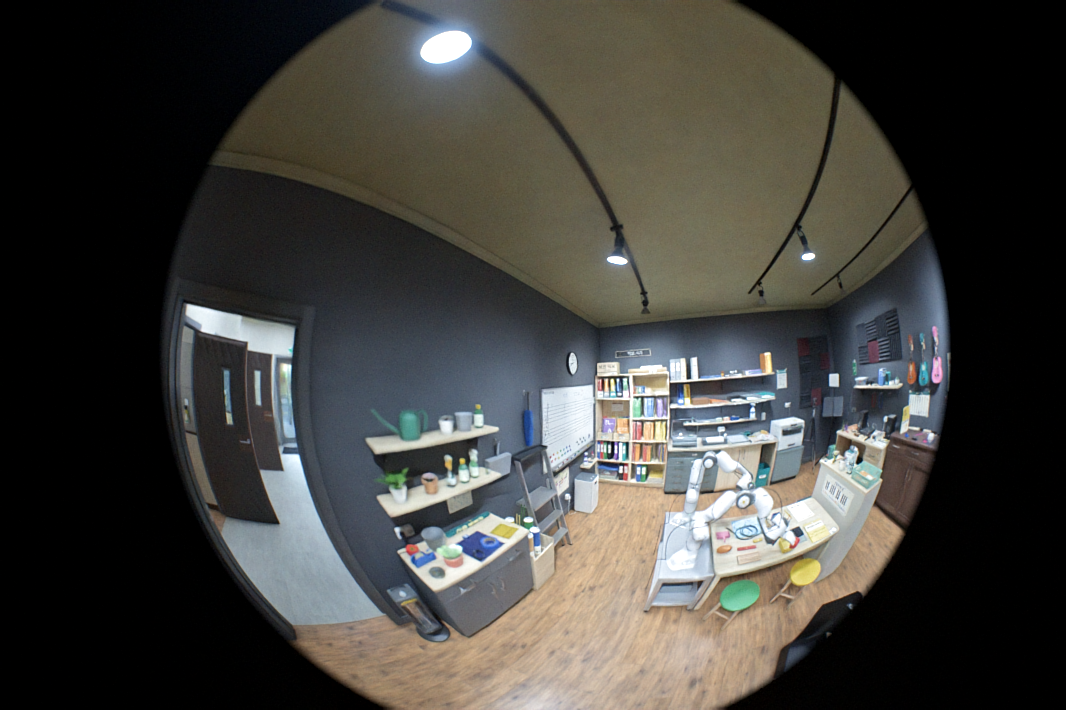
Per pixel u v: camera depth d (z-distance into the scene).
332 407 0.624
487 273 1.633
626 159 0.743
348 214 0.637
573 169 0.841
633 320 3.663
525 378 1.980
